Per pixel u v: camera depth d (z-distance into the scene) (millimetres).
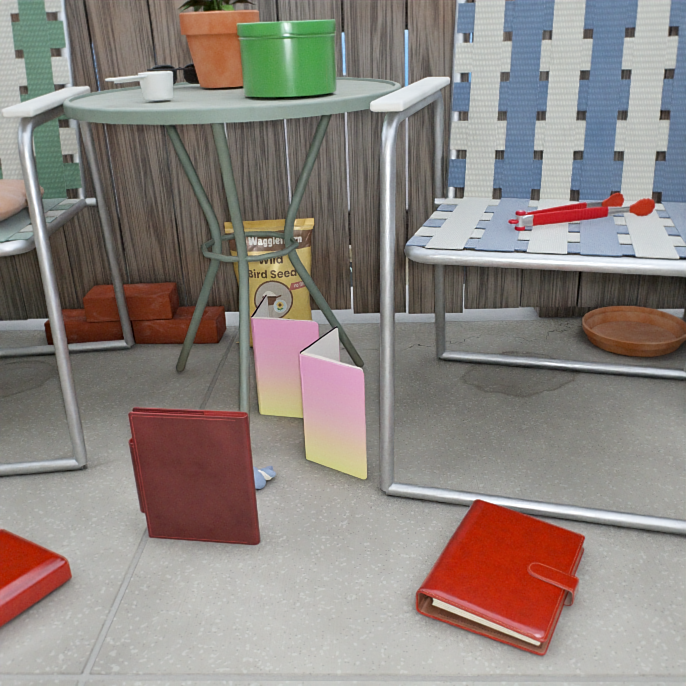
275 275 1744
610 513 1147
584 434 1406
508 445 1380
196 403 1580
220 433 1071
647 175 1368
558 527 1106
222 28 1363
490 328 1897
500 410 1503
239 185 1832
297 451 1388
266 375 1484
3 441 1463
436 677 904
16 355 1833
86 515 1230
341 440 1292
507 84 1416
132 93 1436
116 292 1773
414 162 1793
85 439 1458
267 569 1092
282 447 1403
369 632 972
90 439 1457
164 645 965
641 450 1348
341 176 1813
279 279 1748
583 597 1016
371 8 1664
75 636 985
